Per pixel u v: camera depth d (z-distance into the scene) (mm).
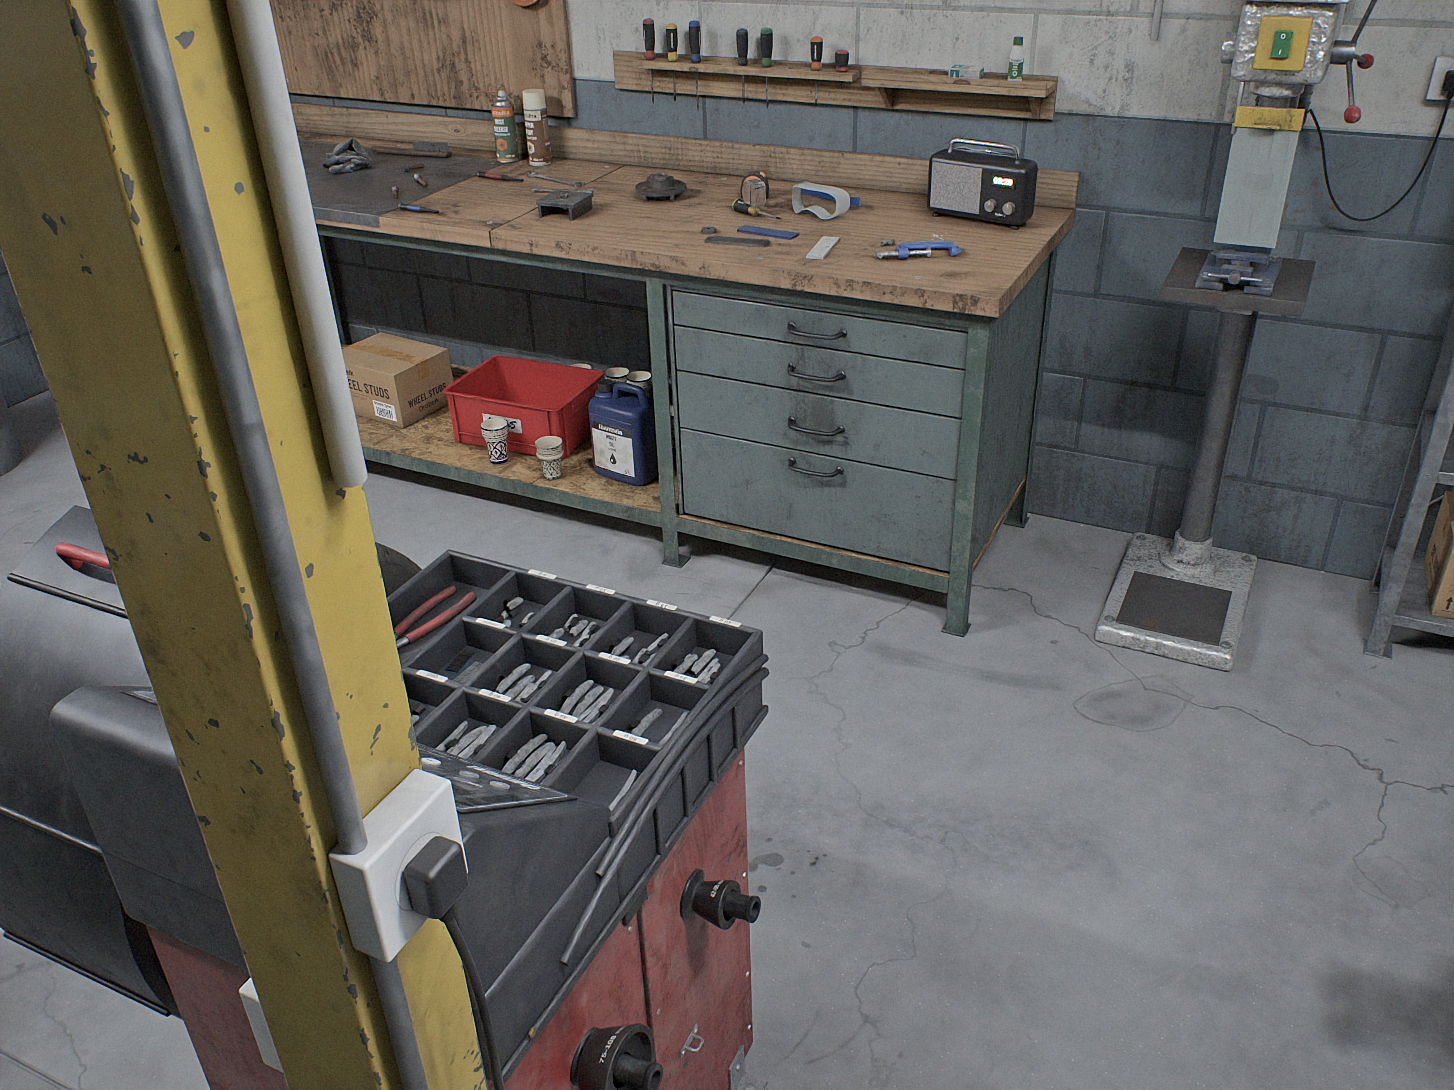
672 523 3318
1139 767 2643
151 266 541
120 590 676
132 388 585
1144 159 2974
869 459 2954
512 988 1210
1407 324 2893
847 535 3091
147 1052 2109
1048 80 2965
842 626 3121
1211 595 3093
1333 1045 2054
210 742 713
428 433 3785
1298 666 2927
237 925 812
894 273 2714
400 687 765
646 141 3519
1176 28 2811
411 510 3700
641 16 3372
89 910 1502
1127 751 2688
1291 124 2412
